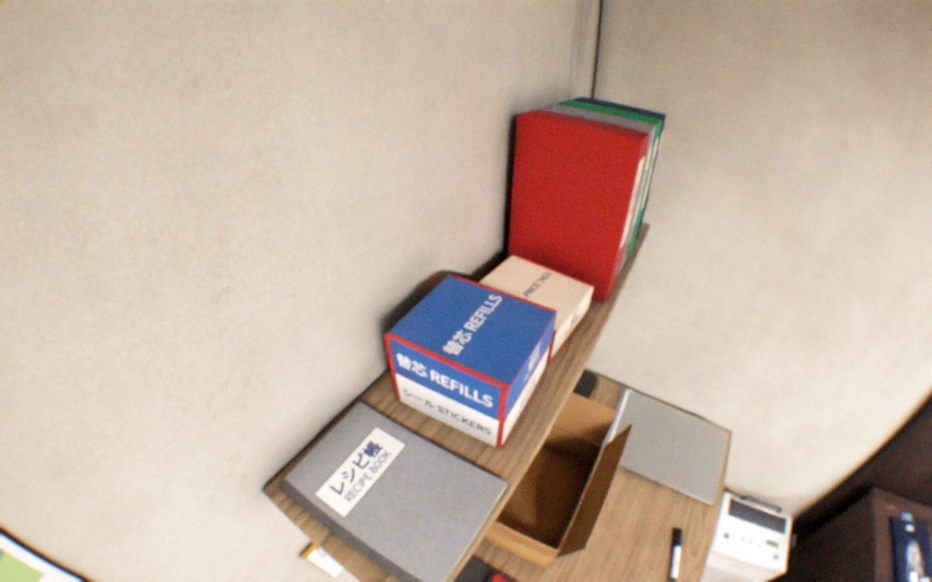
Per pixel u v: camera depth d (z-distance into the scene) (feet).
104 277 0.507
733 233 2.463
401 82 1.008
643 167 1.600
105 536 0.549
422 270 1.480
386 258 1.264
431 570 0.862
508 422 1.143
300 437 1.165
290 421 1.102
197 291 0.710
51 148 0.341
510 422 1.176
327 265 1.043
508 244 1.966
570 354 1.551
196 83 0.538
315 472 1.081
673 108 2.262
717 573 3.150
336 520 0.960
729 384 3.100
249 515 1.029
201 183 0.638
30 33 0.215
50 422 0.430
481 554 2.357
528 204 1.768
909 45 0.928
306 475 1.069
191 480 0.797
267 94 0.684
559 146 1.523
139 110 0.464
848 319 2.113
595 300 1.832
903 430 1.949
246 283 0.823
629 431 2.374
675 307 3.076
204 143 0.609
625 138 1.343
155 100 0.483
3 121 0.240
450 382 1.116
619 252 1.689
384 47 0.896
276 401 1.025
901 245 1.592
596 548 2.352
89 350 0.504
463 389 1.102
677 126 2.316
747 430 3.198
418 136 1.171
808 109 1.681
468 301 1.298
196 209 0.648
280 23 0.624
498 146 1.641
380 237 1.200
